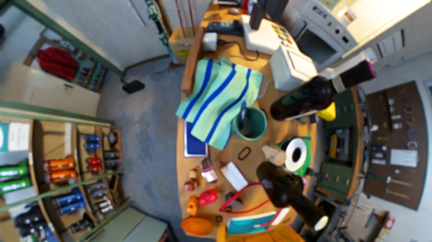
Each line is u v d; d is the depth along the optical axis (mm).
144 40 816
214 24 315
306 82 141
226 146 323
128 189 1175
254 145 323
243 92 295
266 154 252
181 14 569
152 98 1313
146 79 1345
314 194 1157
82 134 523
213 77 265
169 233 985
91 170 510
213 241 1088
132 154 1240
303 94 154
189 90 239
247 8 382
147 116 1291
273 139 324
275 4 105
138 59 1193
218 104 293
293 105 198
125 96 1324
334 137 1016
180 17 558
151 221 940
